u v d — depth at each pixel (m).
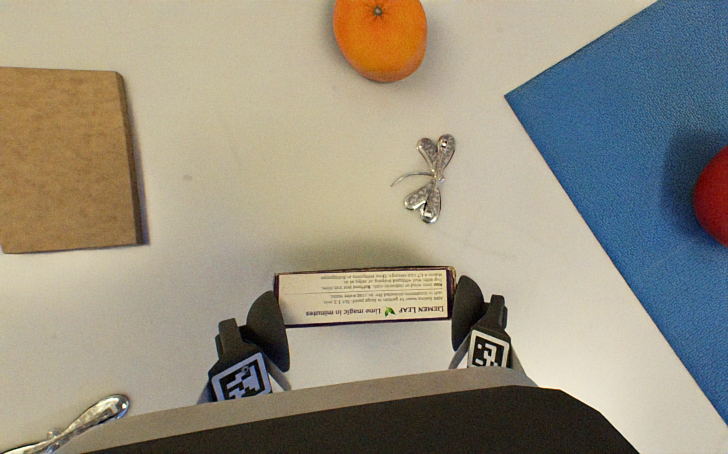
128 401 0.242
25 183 0.245
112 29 0.264
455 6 0.290
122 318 0.248
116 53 0.262
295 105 0.271
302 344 0.256
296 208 0.264
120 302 0.248
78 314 0.246
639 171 0.292
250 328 0.184
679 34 0.304
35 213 0.243
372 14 0.240
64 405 0.241
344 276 0.192
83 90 0.253
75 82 0.253
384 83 0.279
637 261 0.284
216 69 0.268
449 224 0.274
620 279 0.283
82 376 0.243
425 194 0.271
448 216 0.275
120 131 0.252
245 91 0.268
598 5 0.302
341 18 0.240
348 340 0.259
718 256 0.291
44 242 0.242
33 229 0.243
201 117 0.264
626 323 0.280
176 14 0.268
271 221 0.262
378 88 0.278
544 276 0.278
